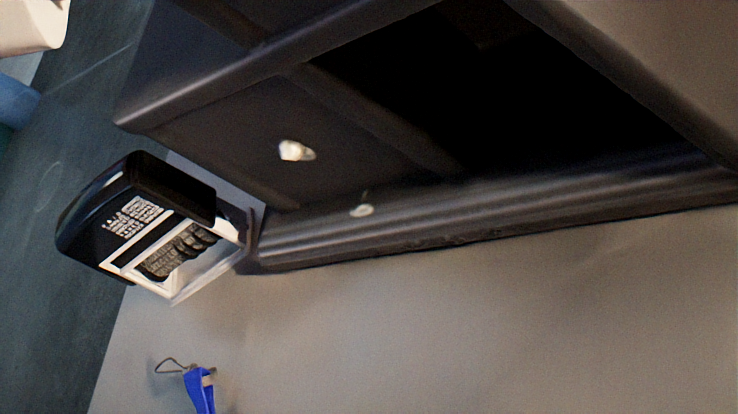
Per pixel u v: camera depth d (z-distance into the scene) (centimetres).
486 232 30.5
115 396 47.8
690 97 21.4
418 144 30.7
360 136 31.9
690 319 24.1
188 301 46.5
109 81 358.2
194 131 35.7
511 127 30.5
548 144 28.7
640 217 26.9
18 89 430.1
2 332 313.8
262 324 40.1
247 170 37.3
